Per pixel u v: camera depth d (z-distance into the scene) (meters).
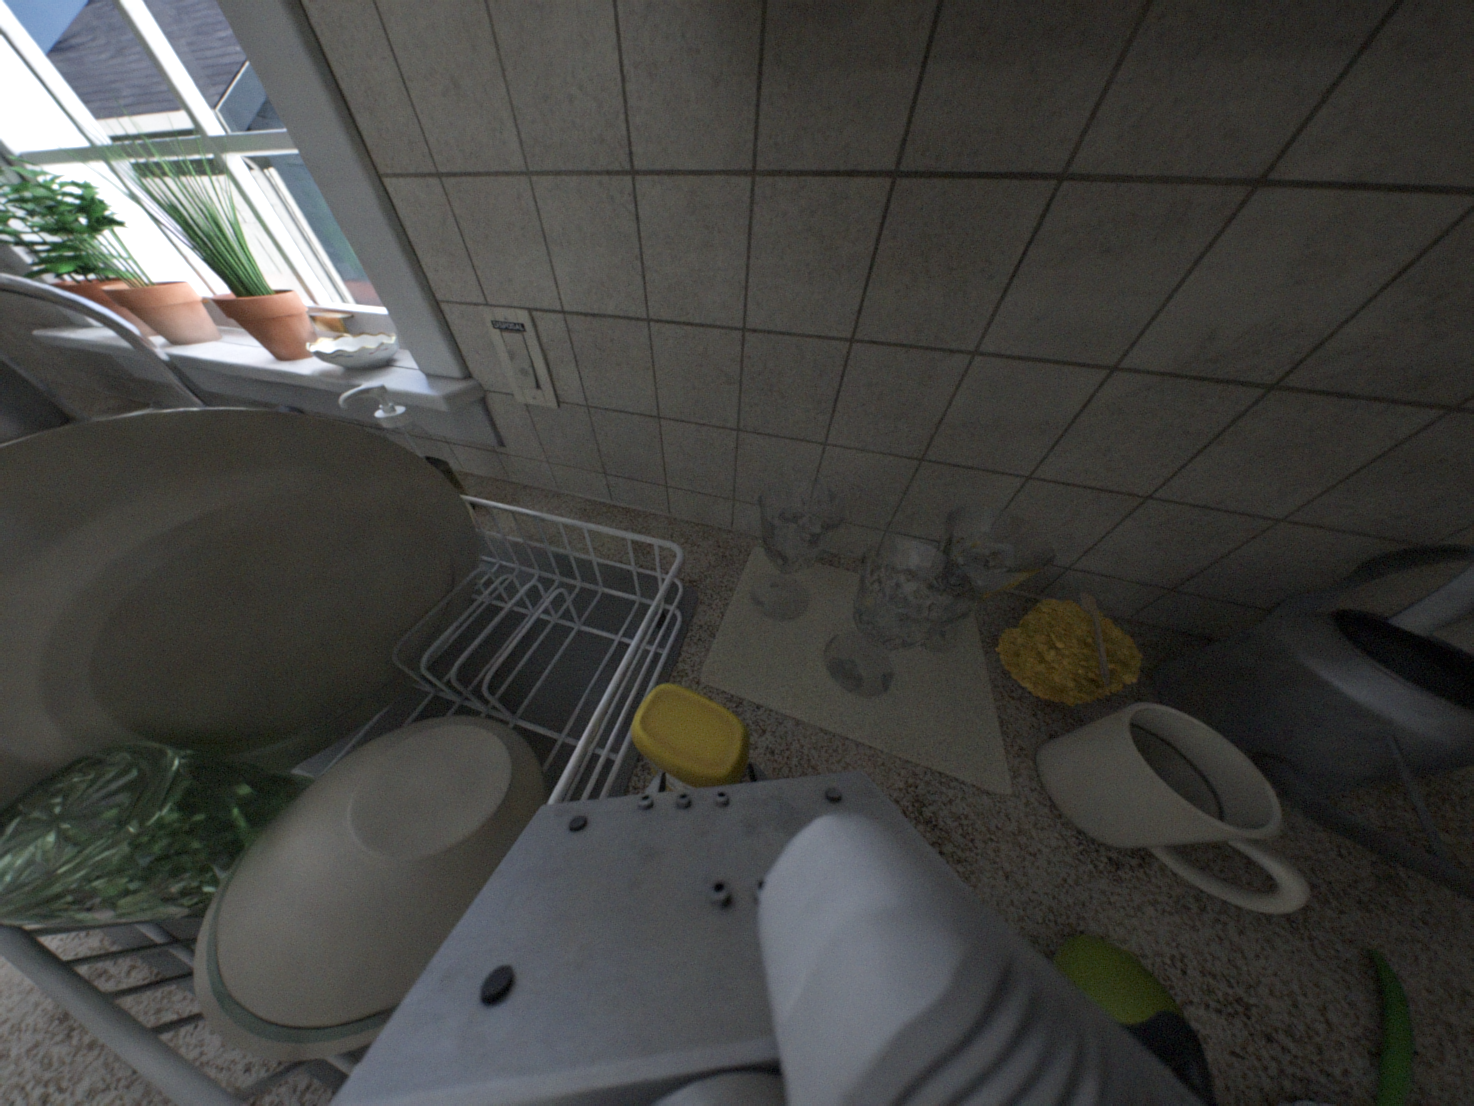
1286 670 0.274
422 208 0.347
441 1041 0.062
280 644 0.202
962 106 0.214
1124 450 0.313
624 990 0.069
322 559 0.209
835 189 0.255
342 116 0.309
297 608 0.205
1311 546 0.319
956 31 0.197
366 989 0.142
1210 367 0.260
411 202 0.346
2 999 0.197
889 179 0.244
